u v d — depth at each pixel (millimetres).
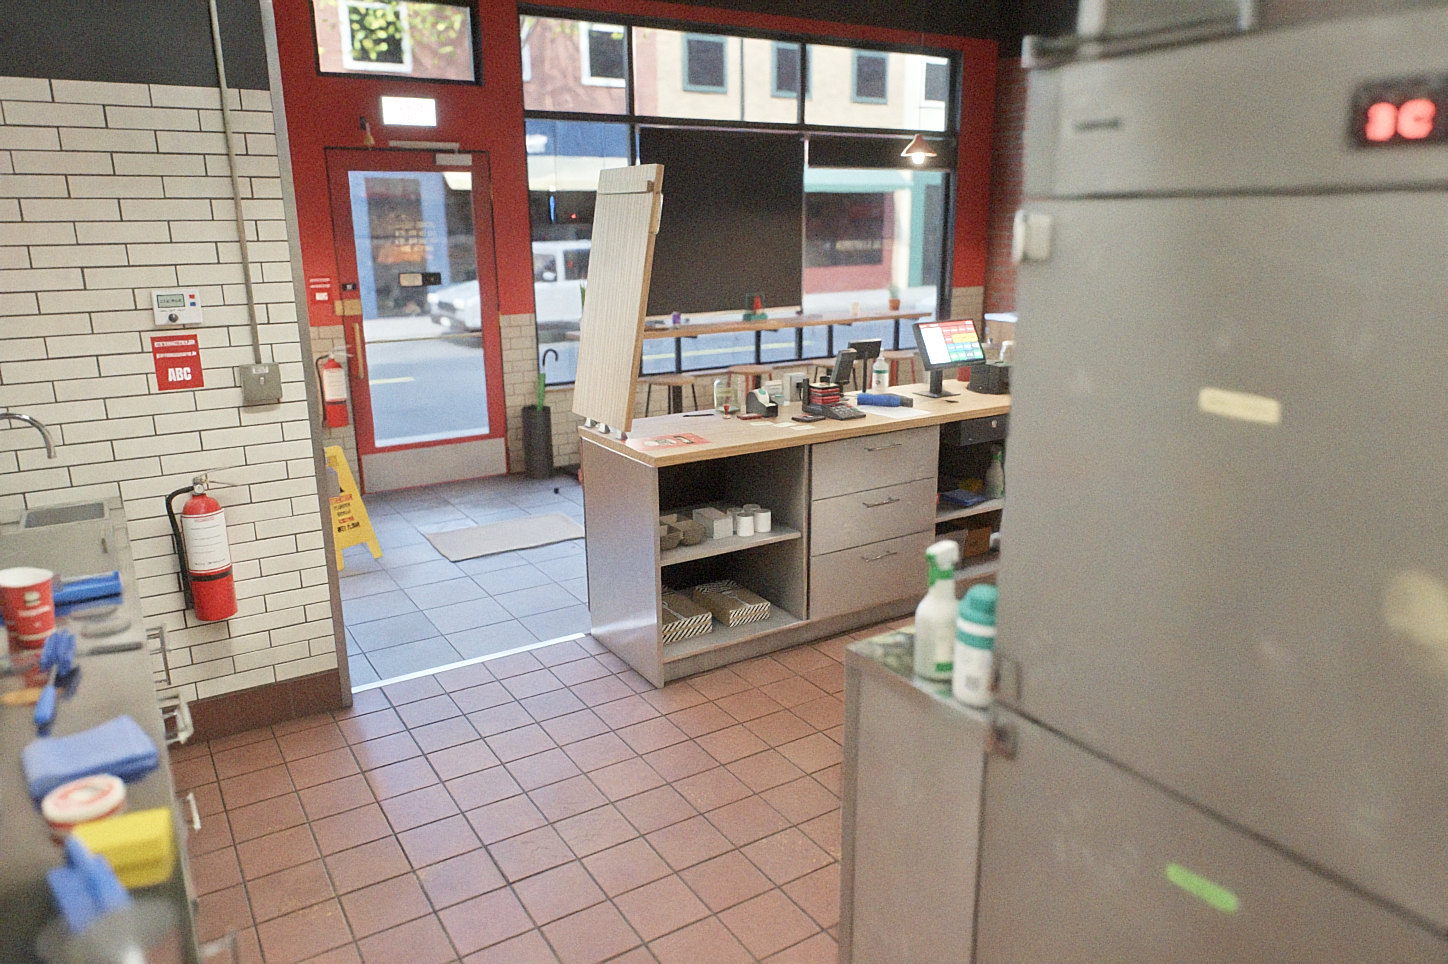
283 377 3321
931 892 1851
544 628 4354
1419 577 1071
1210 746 1314
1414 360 1045
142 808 1458
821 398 4223
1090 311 1375
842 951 2129
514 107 6444
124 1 2880
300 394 3360
